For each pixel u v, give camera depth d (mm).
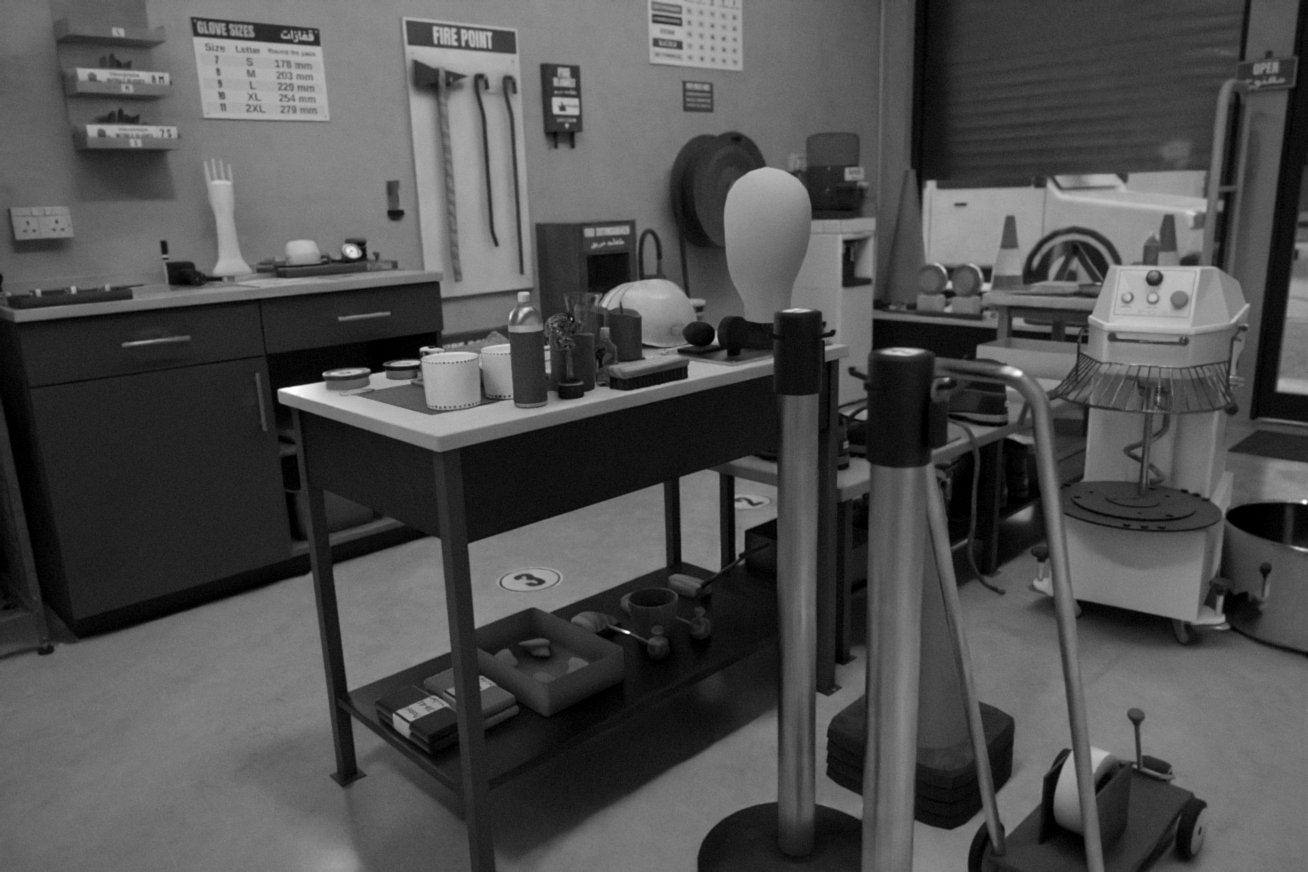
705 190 4351
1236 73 4290
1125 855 1544
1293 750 1937
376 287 3008
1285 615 2307
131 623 2716
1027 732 2032
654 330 2075
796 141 5050
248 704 2256
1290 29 4132
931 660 1775
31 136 2743
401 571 3034
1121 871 1509
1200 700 2132
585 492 1617
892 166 5626
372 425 1518
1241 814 1749
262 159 3193
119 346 2523
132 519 2610
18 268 2770
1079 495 2450
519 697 1841
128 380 2551
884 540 1070
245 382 2763
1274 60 4179
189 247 3078
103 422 2525
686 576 2361
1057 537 1119
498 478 1488
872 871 1177
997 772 1827
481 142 3733
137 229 2967
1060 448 3173
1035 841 1584
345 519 3123
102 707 2266
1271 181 4288
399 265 3593
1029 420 2808
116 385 2533
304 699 2270
